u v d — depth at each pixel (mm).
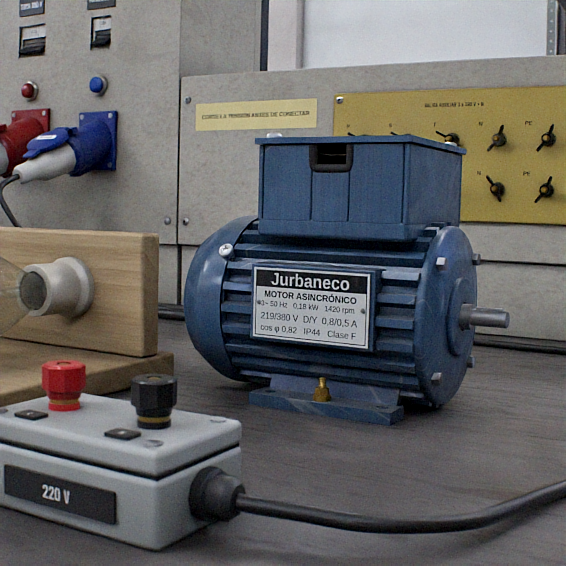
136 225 1113
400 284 508
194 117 1057
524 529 341
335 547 321
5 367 553
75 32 1146
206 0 1104
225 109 1033
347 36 4057
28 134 1157
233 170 1033
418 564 305
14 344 644
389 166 506
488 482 402
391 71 925
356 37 4034
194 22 1084
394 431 495
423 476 410
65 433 329
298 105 984
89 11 1132
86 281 612
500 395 598
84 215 1157
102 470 320
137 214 1111
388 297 505
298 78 982
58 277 593
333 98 962
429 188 532
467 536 333
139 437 325
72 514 329
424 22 3862
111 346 613
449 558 311
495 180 872
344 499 376
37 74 1186
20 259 653
